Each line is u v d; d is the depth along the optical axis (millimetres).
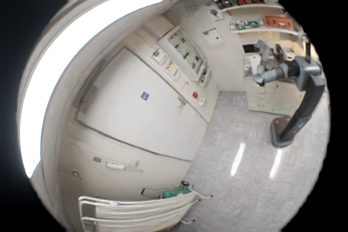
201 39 1160
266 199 567
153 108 1118
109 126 814
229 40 937
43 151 137
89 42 253
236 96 1844
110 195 806
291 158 577
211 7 542
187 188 1518
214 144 1736
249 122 1435
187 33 1146
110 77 748
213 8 545
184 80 1384
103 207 347
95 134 715
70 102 457
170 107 1281
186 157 1683
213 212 1007
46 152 172
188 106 1512
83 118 630
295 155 527
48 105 173
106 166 804
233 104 1824
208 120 2000
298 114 319
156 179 1291
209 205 1139
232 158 1376
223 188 1191
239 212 737
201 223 958
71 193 419
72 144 536
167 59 1133
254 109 1336
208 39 1079
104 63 667
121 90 847
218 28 841
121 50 745
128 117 937
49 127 211
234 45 967
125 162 936
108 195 787
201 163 1713
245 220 551
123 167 891
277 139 798
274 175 704
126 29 532
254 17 367
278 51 477
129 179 997
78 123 583
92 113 688
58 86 205
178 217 962
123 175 942
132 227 452
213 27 862
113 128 844
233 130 1600
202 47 1308
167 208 782
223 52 1198
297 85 244
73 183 488
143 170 1126
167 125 1290
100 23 175
